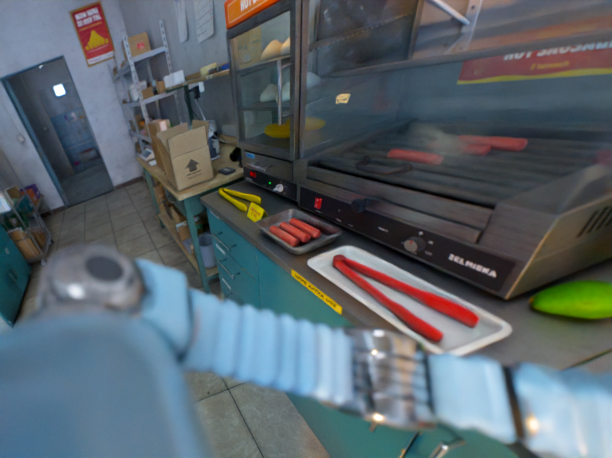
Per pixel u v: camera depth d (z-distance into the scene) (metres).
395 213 0.568
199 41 1.878
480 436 0.388
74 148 8.625
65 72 6.271
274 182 0.986
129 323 0.140
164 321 0.209
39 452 0.063
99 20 3.623
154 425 0.079
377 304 0.525
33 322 0.124
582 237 0.396
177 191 1.499
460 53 0.452
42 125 6.710
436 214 0.497
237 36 0.866
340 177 0.675
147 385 0.092
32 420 0.070
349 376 0.253
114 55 3.120
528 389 0.206
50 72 6.211
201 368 0.229
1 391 0.079
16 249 2.796
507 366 0.231
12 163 4.277
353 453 0.768
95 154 8.424
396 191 0.553
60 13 3.509
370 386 0.247
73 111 8.103
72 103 7.995
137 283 0.223
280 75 0.692
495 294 0.456
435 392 0.239
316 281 0.619
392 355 0.253
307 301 0.704
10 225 3.718
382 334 0.258
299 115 0.753
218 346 0.236
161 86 2.667
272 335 0.243
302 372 0.240
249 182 1.200
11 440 0.066
